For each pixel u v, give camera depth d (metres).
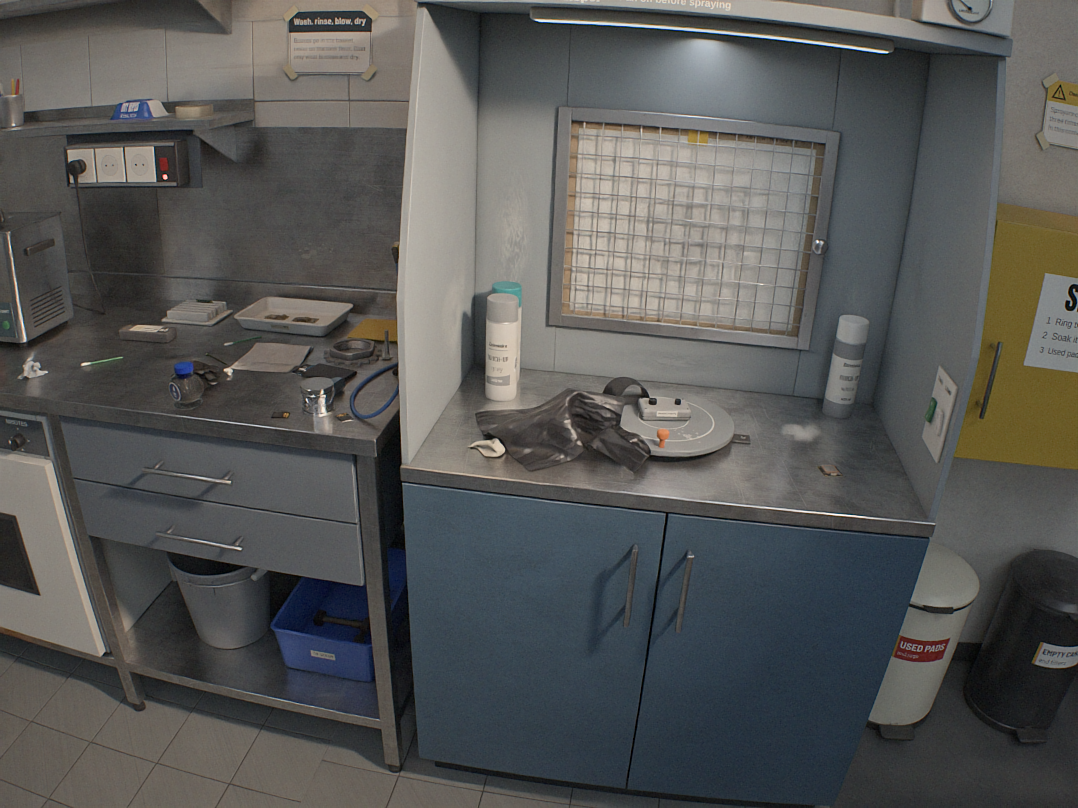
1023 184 1.647
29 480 1.596
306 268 1.996
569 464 1.456
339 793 1.733
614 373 1.826
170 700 1.941
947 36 1.082
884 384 1.677
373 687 1.822
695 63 1.527
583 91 1.584
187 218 1.987
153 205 1.985
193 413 1.460
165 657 1.843
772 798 1.637
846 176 1.569
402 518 1.780
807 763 1.579
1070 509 1.949
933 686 1.898
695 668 1.511
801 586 1.400
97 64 1.852
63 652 2.046
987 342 1.530
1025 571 1.860
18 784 1.604
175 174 1.715
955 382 1.254
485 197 1.705
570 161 1.654
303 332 1.850
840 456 1.525
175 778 1.711
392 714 1.713
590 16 1.242
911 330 1.517
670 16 1.223
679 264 1.711
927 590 1.793
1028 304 1.483
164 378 1.601
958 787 1.758
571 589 1.475
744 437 1.568
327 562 1.547
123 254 2.058
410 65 1.761
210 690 1.790
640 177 1.629
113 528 1.613
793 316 1.717
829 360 1.735
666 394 1.684
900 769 1.828
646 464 1.468
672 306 1.751
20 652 2.016
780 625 1.441
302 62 1.784
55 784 1.628
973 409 1.592
